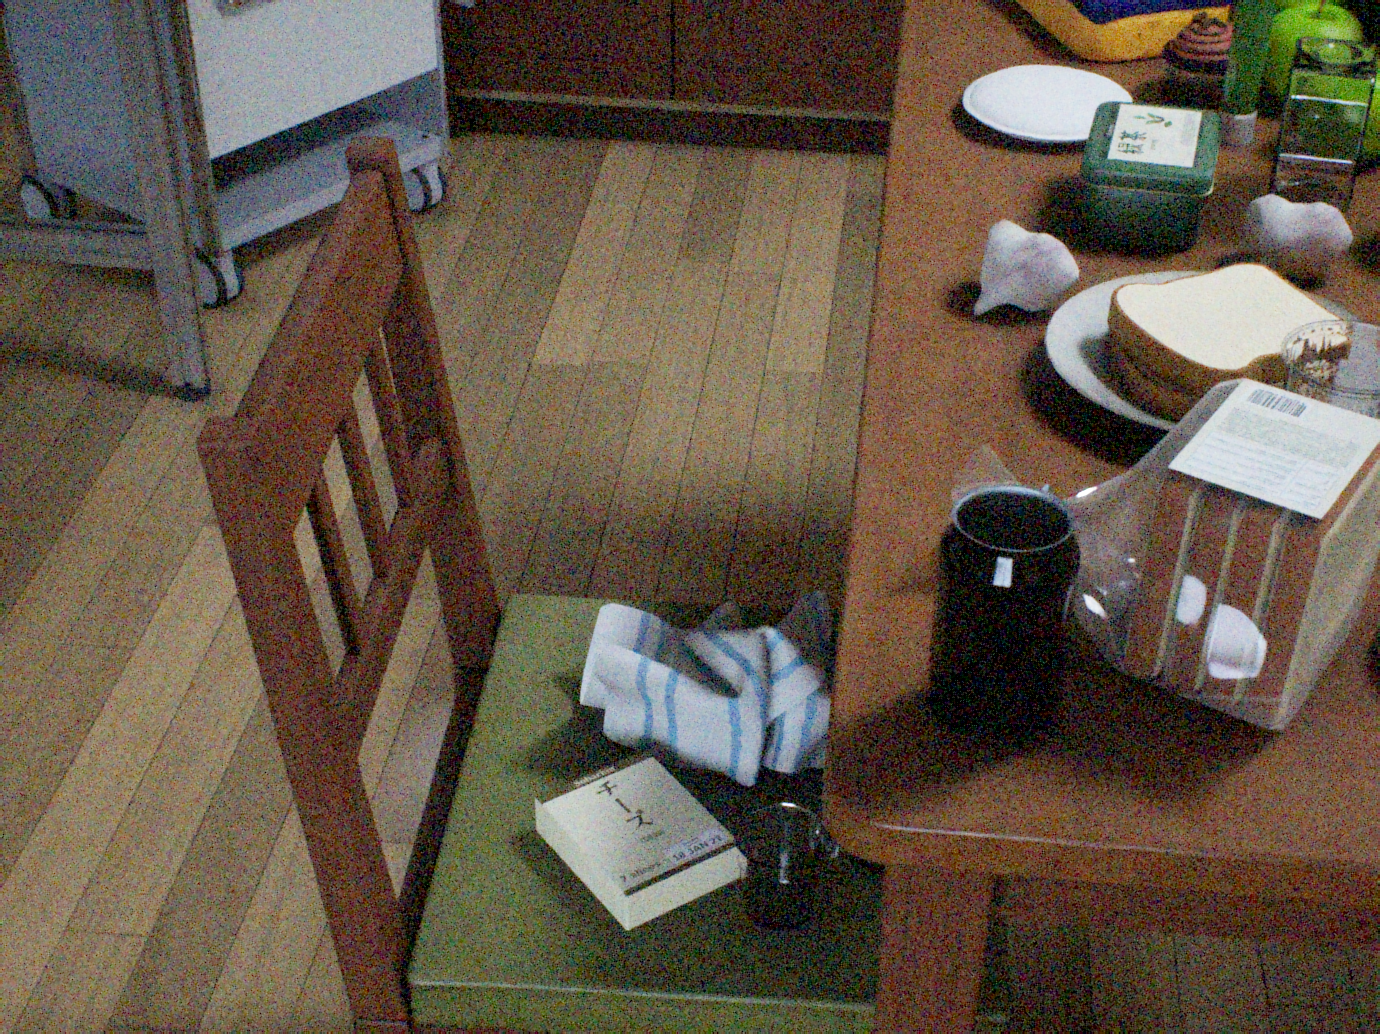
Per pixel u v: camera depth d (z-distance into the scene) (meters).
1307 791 1.012
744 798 1.404
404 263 1.395
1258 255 1.426
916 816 0.993
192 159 2.695
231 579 2.331
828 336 2.801
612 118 3.284
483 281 2.913
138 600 2.297
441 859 1.353
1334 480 1.008
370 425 2.600
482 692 1.493
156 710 2.144
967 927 1.066
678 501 2.471
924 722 1.050
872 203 3.131
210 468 1.076
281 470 1.127
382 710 2.148
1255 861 0.978
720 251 2.998
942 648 1.016
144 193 2.479
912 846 0.995
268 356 1.161
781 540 2.408
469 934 1.298
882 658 1.092
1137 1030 1.811
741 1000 1.260
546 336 2.790
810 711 1.399
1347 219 1.518
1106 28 1.732
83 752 2.090
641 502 2.469
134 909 1.914
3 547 2.375
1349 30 1.635
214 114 2.679
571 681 1.504
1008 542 1.039
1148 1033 1.809
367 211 1.318
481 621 1.559
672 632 1.527
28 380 2.674
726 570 2.358
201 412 2.618
